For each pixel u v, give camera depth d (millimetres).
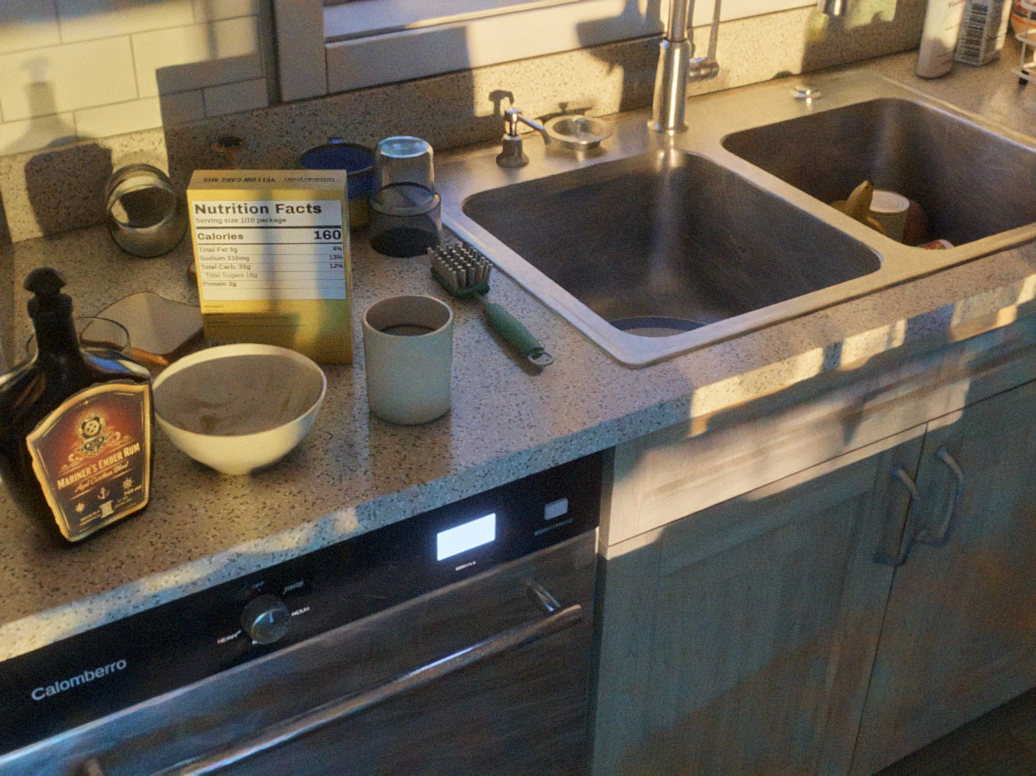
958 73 2063
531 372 1309
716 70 1826
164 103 1546
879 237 1571
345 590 1203
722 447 1391
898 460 1578
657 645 1510
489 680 1377
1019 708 2199
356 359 1323
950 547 1750
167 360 1301
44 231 1530
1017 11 2127
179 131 1559
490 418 1241
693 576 1480
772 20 1964
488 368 1314
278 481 1153
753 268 1737
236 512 1116
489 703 1395
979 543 1781
